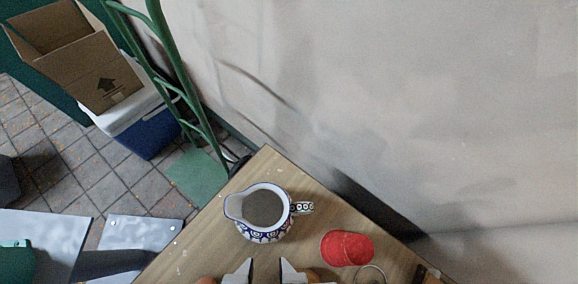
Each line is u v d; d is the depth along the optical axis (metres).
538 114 0.247
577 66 0.190
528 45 0.210
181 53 0.919
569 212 0.299
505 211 0.393
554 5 0.174
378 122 0.475
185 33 0.755
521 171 0.316
